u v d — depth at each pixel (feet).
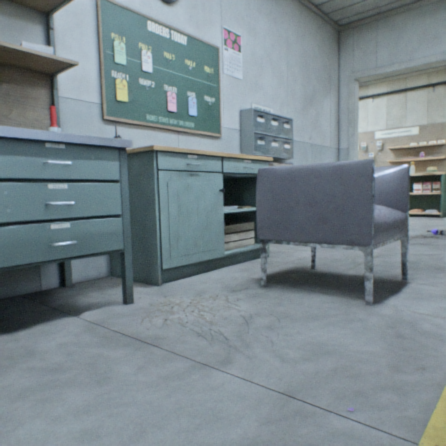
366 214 6.007
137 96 9.209
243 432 2.968
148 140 9.624
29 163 5.103
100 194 5.954
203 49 10.917
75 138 5.500
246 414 3.208
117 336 5.067
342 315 5.689
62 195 5.478
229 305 6.339
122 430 3.033
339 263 9.775
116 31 8.677
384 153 27.092
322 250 11.995
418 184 24.939
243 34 12.458
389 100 26.644
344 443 2.810
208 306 6.313
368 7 16.361
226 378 3.840
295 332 5.047
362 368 3.983
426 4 15.735
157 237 7.674
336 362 4.137
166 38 9.832
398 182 7.548
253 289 7.351
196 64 10.724
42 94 7.500
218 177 8.993
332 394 3.489
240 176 10.216
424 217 24.942
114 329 5.337
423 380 3.705
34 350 4.676
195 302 6.566
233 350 4.519
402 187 7.542
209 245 8.836
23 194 5.061
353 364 4.079
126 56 8.915
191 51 10.550
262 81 13.421
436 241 13.439
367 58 17.462
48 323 5.669
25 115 7.270
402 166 7.589
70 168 5.553
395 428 2.972
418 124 25.602
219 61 11.449
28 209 5.120
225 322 5.507
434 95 24.830
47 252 5.347
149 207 7.741
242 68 12.497
